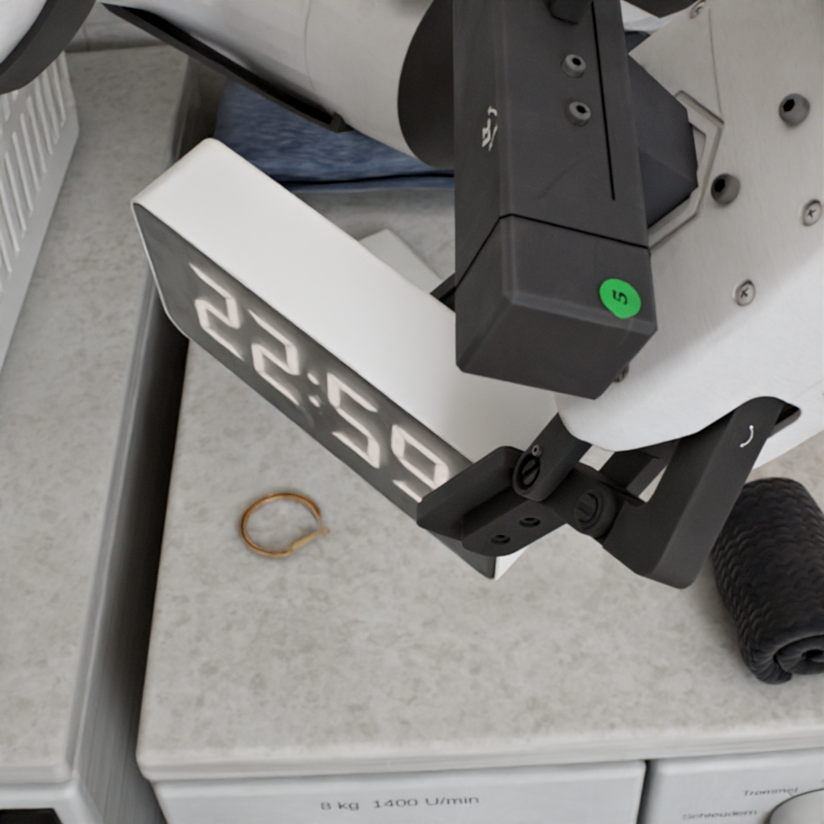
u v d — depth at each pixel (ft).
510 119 0.820
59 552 2.055
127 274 2.511
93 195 2.691
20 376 2.333
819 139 0.829
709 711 1.807
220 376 2.307
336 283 1.252
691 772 1.847
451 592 1.968
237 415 2.240
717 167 0.899
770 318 0.841
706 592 1.944
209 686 1.875
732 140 0.894
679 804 1.914
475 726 1.811
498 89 0.836
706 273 0.880
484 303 0.780
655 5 1.740
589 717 1.811
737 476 0.937
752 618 1.788
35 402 2.286
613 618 1.922
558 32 0.880
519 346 0.786
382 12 1.461
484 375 0.812
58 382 2.317
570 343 0.783
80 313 2.441
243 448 2.188
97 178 2.731
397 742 1.801
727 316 0.857
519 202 0.785
